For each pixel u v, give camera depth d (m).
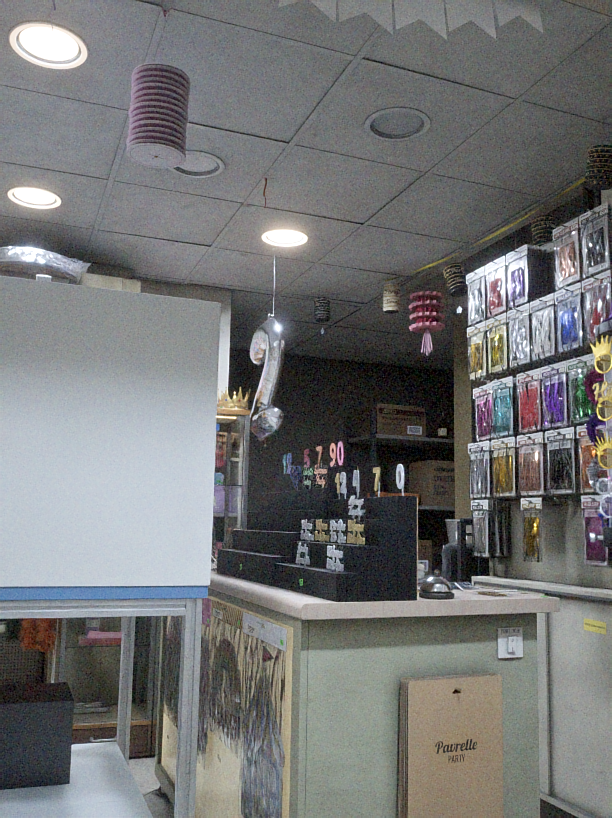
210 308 2.058
